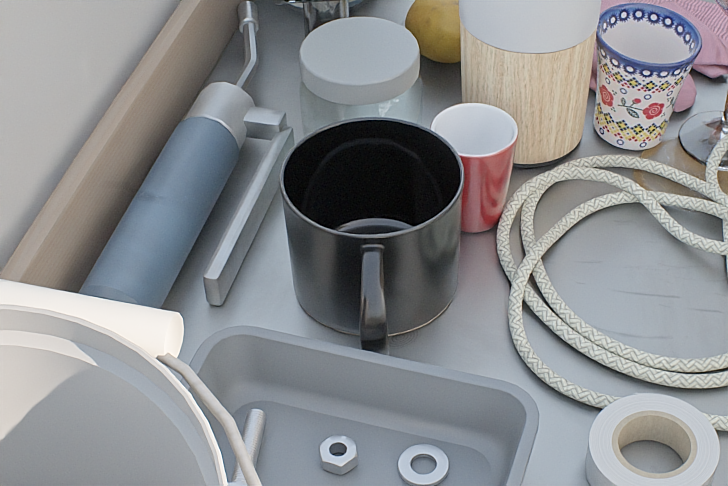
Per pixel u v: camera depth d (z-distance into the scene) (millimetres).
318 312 670
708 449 584
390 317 657
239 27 846
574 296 687
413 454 605
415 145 683
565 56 711
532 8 682
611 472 577
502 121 709
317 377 627
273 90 829
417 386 610
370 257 615
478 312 681
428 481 593
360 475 602
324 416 629
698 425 595
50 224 651
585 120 799
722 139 762
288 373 631
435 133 671
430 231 627
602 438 592
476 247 717
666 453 608
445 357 658
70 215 667
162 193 694
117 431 441
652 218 731
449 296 679
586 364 652
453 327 673
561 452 611
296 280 675
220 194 755
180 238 685
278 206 746
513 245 718
